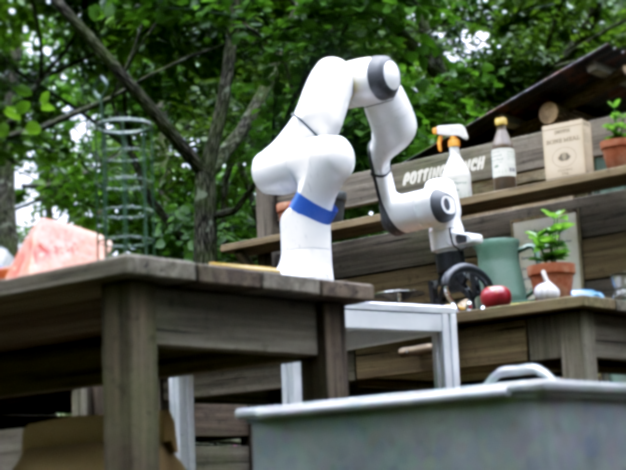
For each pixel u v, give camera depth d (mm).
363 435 1585
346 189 4482
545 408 1450
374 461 1572
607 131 3913
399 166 4358
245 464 4839
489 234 4117
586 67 6344
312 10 13545
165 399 4152
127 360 1747
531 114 6758
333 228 4276
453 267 3579
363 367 3699
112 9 13508
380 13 12921
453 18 14217
